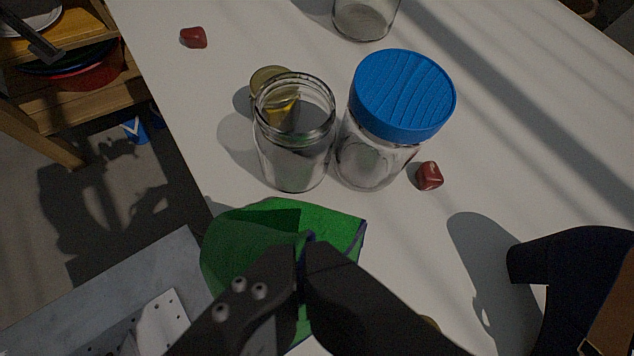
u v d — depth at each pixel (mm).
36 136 917
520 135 399
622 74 482
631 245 203
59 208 1060
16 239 999
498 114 412
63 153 1026
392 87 219
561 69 471
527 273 283
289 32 442
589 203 361
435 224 327
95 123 1230
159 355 510
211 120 357
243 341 63
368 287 74
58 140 1010
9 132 859
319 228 304
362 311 66
